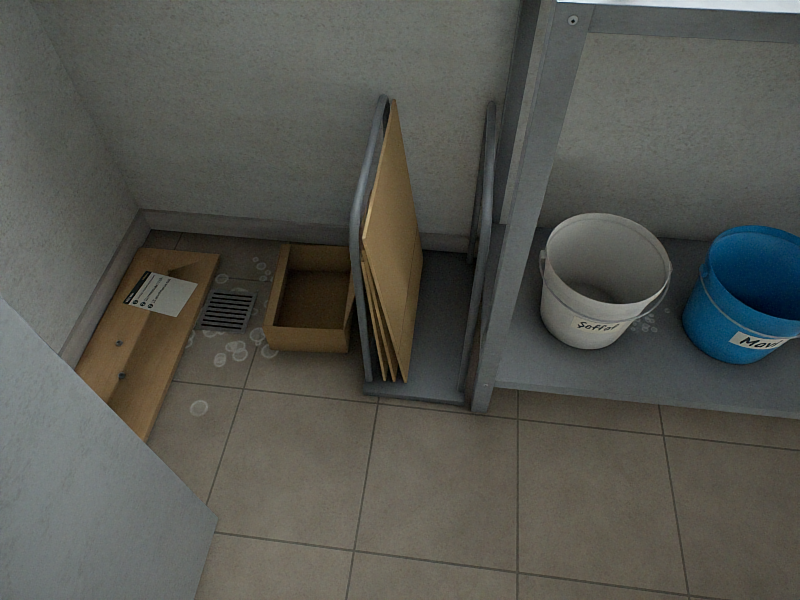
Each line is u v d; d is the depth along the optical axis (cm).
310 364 127.8
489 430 117.9
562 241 111.7
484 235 84.0
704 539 104.8
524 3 92.7
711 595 99.3
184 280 140.2
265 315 123.8
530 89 106.8
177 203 145.1
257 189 137.3
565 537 105.3
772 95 101.7
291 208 141.2
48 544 55.2
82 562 61.1
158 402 120.7
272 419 120.0
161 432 118.5
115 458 65.5
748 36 51.6
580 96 106.6
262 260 146.2
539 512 108.0
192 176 136.6
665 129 110.0
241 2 100.2
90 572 62.7
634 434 117.1
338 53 105.8
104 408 62.4
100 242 133.3
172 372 125.6
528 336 115.0
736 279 116.2
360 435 117.6
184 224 149.9
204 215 146.5
